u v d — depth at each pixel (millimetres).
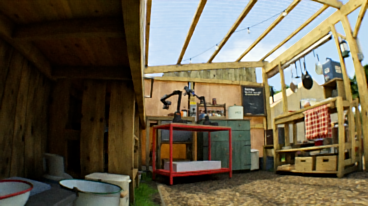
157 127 2721
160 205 1422
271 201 1379
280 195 1515
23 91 844
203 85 4095
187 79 4007
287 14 2627
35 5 567
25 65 845
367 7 1733
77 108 1903
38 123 1037
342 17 2048
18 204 286
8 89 700
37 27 670
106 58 1119
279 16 2730
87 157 1121
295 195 1419
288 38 3425
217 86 4144
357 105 1848
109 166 1137
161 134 3136
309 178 2042
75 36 721
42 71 1047
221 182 2522
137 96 1333
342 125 1730
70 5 625
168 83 3977
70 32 696
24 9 574
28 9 579
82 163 1105
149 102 3832
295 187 1725
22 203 296
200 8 2388
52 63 1122
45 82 1146
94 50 1012
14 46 701
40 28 672
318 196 1207
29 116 916
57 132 1199
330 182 1559
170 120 3558
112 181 896
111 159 1149
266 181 2339
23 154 813
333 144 1937
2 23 580
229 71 4221
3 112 667
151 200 1563
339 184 1388
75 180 811
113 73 1228
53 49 944
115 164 1147
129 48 690
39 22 678
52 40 850
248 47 3772
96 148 1145
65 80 1289
